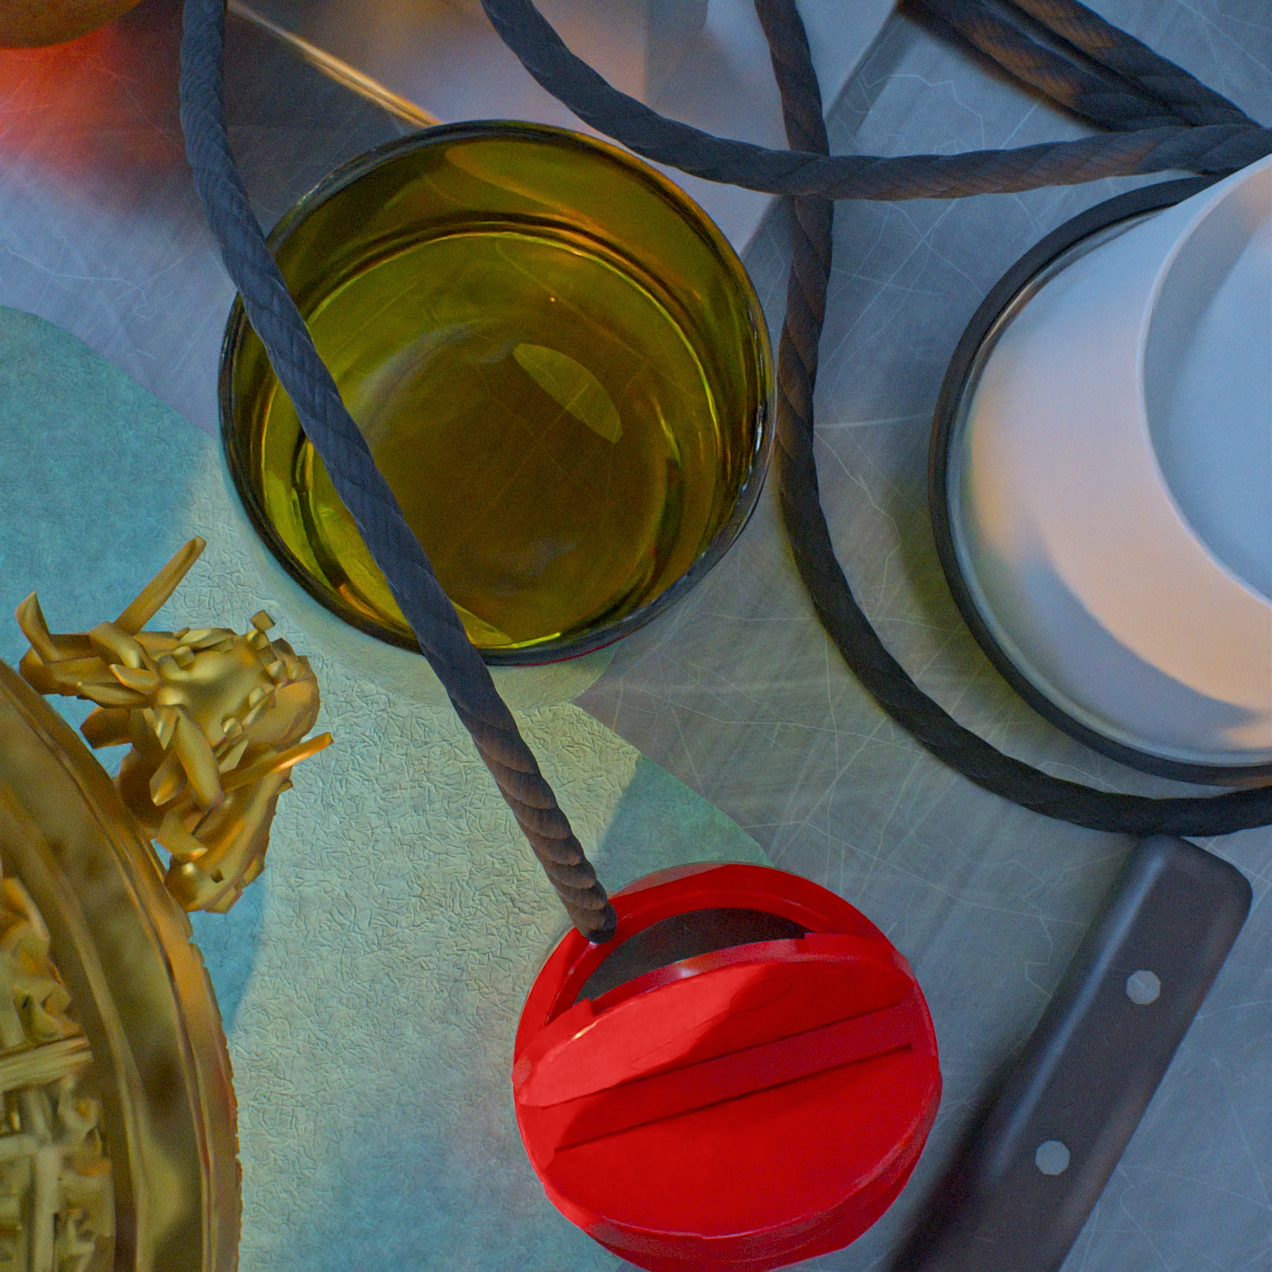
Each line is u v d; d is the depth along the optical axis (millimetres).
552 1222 564
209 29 521
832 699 572
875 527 574
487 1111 565
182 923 414
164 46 579
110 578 571
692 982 518
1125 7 579
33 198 577
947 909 570
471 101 572
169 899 405
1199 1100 568
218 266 577
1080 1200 551
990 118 578
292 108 578
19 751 371
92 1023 364
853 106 578
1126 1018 552
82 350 573
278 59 579
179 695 375
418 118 574
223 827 400
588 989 566
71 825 371
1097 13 579
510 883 567
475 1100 565
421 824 568
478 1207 564
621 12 507
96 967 368
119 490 572
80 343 573
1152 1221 567
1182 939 553
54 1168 354
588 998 566
